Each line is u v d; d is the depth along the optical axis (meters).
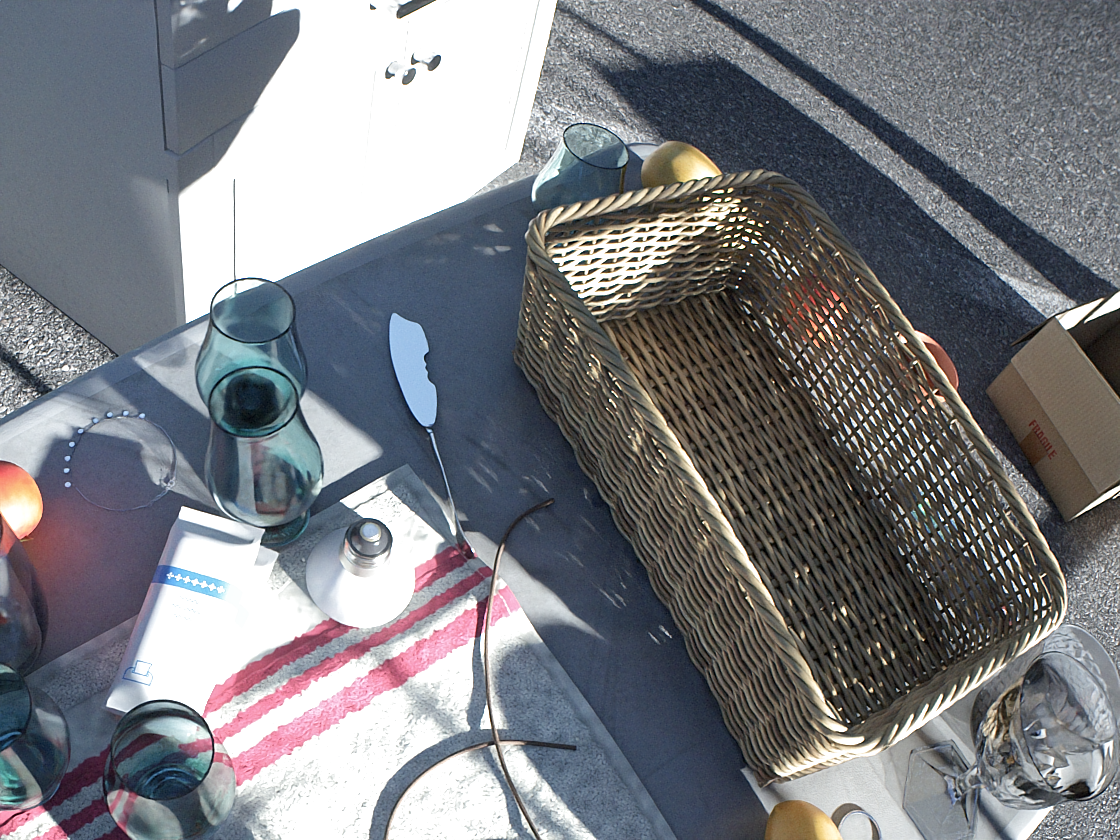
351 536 0.622
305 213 1.349
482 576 0.664
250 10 0.947
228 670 0.655
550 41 1.830
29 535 0.687
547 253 0.597
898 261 1.673
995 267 1.683
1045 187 1.759
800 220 0.637
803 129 1.779
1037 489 1.526
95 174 1.219
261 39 0.999
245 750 0.640
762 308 0.719
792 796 0.628
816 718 0.512
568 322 0.601
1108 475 1.362
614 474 0.647
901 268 1.668
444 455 0.699
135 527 0.687
